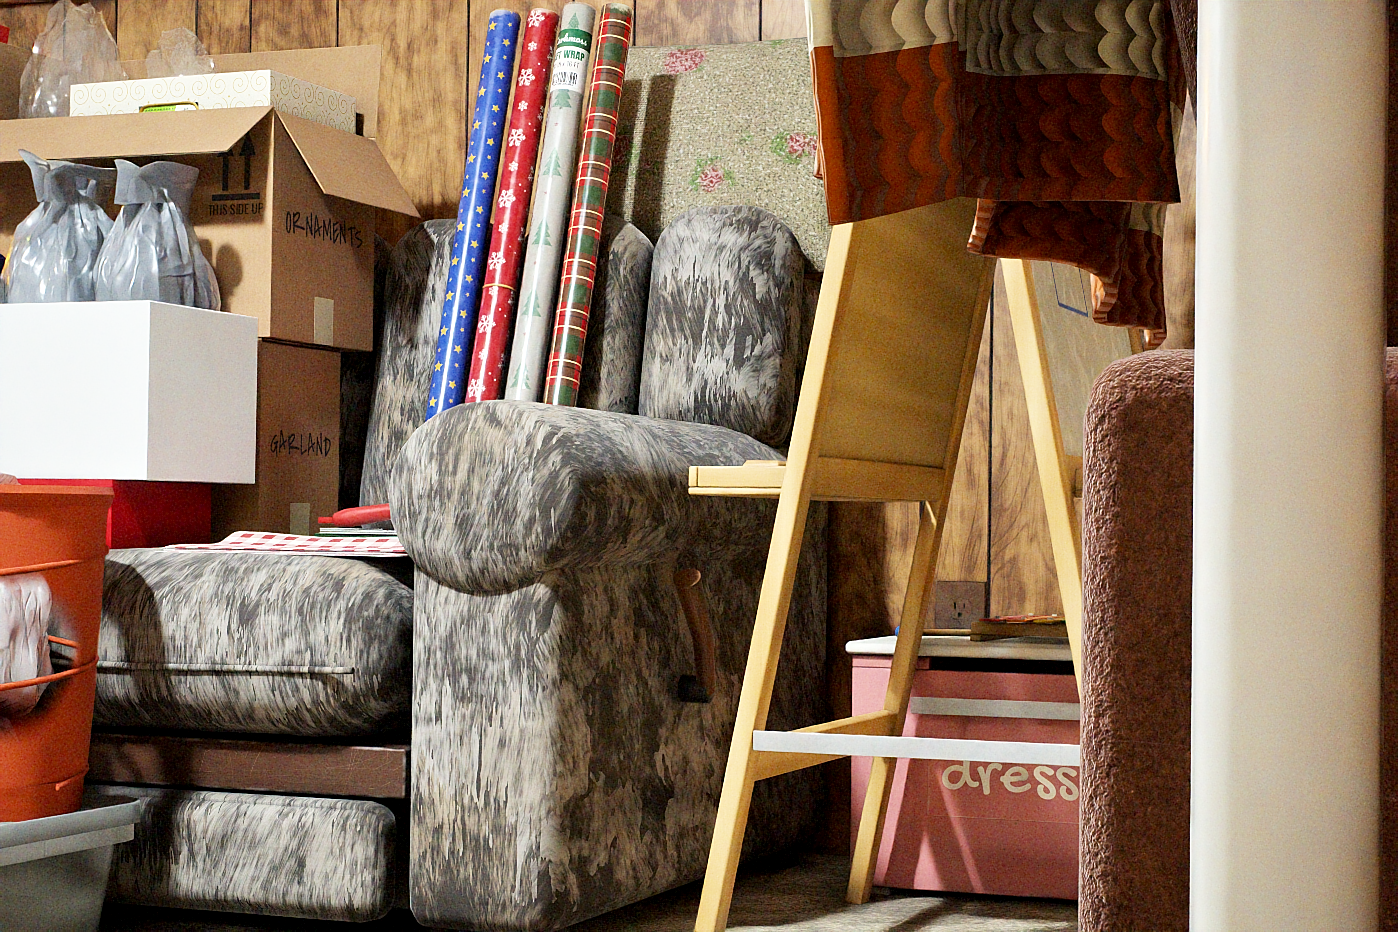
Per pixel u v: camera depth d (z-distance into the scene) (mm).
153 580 2691
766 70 3395
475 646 2557
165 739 2718
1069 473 2420
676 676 2853
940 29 762
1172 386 536
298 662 2599
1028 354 2391
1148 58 997
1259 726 318
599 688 2637
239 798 2667
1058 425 2405
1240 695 319
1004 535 3356
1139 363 543
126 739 2736
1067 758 2365
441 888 2564
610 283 3230
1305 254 317
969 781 3023
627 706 2715
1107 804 539
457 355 3209
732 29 3517
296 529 3151
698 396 3132
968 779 3024
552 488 2510
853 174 741
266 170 3072
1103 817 540
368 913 2605
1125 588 538
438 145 3681
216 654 2633
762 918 2868
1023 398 3351
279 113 3078
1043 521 3337
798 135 3350
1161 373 539
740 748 2487
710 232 3180
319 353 3204
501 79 3326
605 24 3291
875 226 2545
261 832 2639
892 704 2975
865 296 2560
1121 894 537
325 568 2644
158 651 2659
